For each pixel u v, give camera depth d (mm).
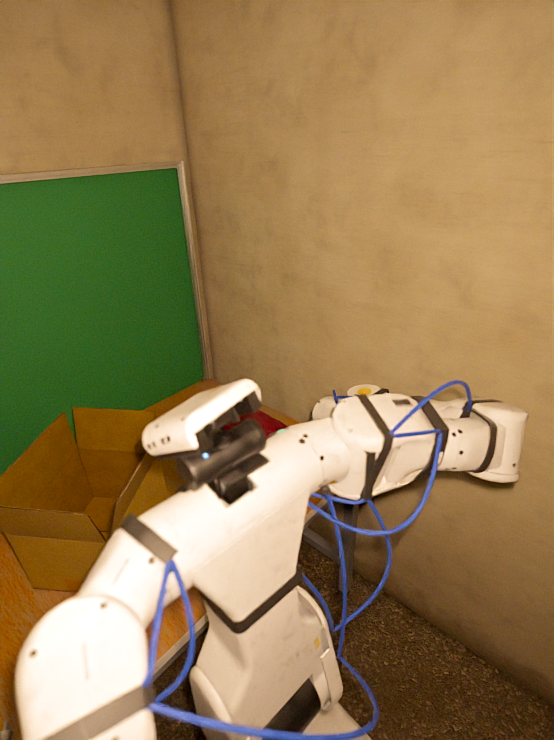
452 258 1082
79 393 1489
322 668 735
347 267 1303
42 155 1228
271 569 567
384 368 1357
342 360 1463
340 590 1795
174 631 946
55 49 1173
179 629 950
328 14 1054
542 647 1367
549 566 1237
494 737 1364
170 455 488
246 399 522
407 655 1586
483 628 1508
